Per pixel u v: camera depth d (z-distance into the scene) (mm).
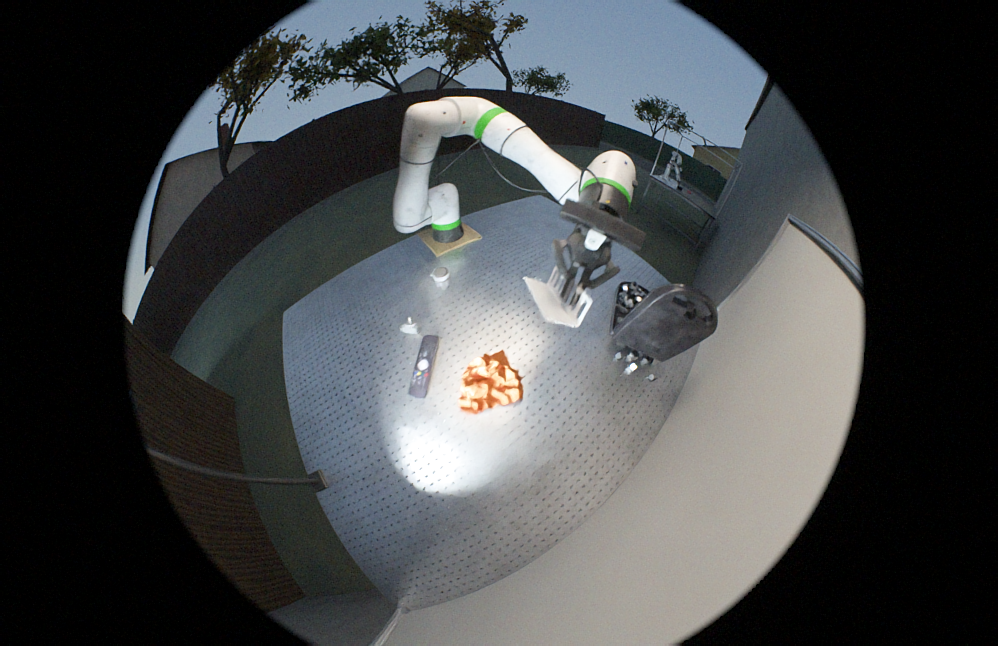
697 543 74
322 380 543
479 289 759
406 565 265
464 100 334
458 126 382
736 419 197
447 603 188
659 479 287
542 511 379
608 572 141
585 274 312
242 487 472
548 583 185
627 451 449
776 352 158
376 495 377
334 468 397
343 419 484
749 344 281
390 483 402
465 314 698
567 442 479
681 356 609
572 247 321
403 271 814
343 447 438
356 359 594
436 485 413
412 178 486
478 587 239
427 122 320
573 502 385
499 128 386
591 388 561
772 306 221
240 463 621
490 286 768
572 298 314
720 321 548
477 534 342
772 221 352
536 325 678
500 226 1001
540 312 707
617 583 105
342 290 761
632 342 564
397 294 745
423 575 251
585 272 312
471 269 817
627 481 385
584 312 281
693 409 384
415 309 707
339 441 446
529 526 354
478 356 616
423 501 385
